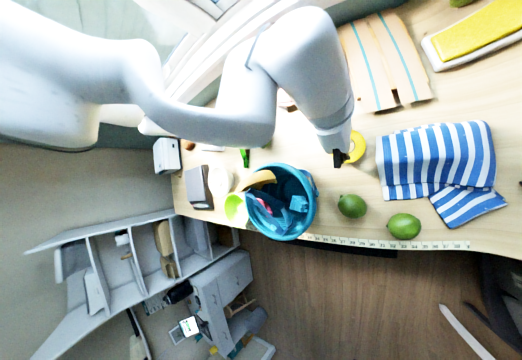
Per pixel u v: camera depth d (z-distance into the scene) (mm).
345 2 260
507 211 181
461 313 649
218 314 1257
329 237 399
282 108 459
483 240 196
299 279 1399
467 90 199
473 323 630
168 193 1541
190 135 138
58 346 546
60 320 665
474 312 598
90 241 712
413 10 230
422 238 268
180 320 1220
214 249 1754
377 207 328
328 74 116
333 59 107
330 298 1211
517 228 178
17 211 600
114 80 108
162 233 1152
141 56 107
